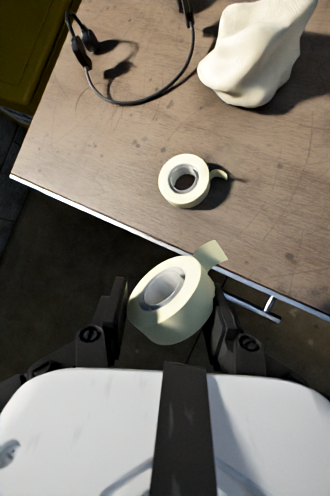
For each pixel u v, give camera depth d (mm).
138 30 298
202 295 122
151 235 272
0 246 1480
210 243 146
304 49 238
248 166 245
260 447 56
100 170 298
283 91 241
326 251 218
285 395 69
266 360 103
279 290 227
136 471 51
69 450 53
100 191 296
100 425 58
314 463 55
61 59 332
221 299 127
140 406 62
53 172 320
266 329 1035
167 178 249
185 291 123
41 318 1391
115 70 304
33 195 1485
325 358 963
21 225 1494
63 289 1362
